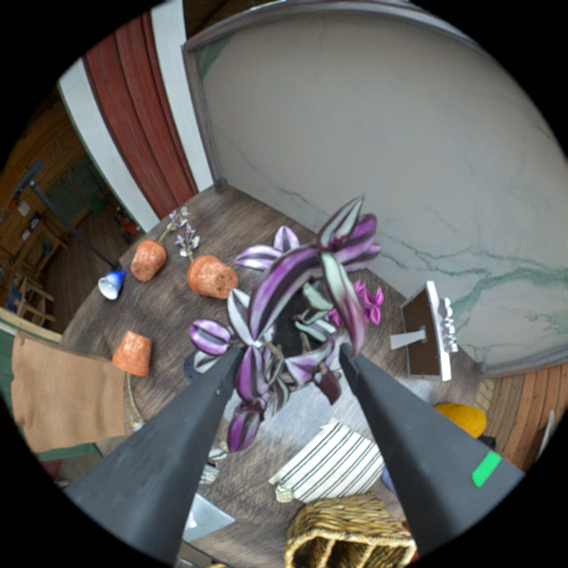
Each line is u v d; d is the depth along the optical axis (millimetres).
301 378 78
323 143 347
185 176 807
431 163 220
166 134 550
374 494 233
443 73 73
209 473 222
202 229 634
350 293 70
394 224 385
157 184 699
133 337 356
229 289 454
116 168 446
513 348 239
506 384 776
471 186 186
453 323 418
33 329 305
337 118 274
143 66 199
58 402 118
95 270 1496
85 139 242
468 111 96
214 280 401
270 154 476
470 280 300
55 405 105
